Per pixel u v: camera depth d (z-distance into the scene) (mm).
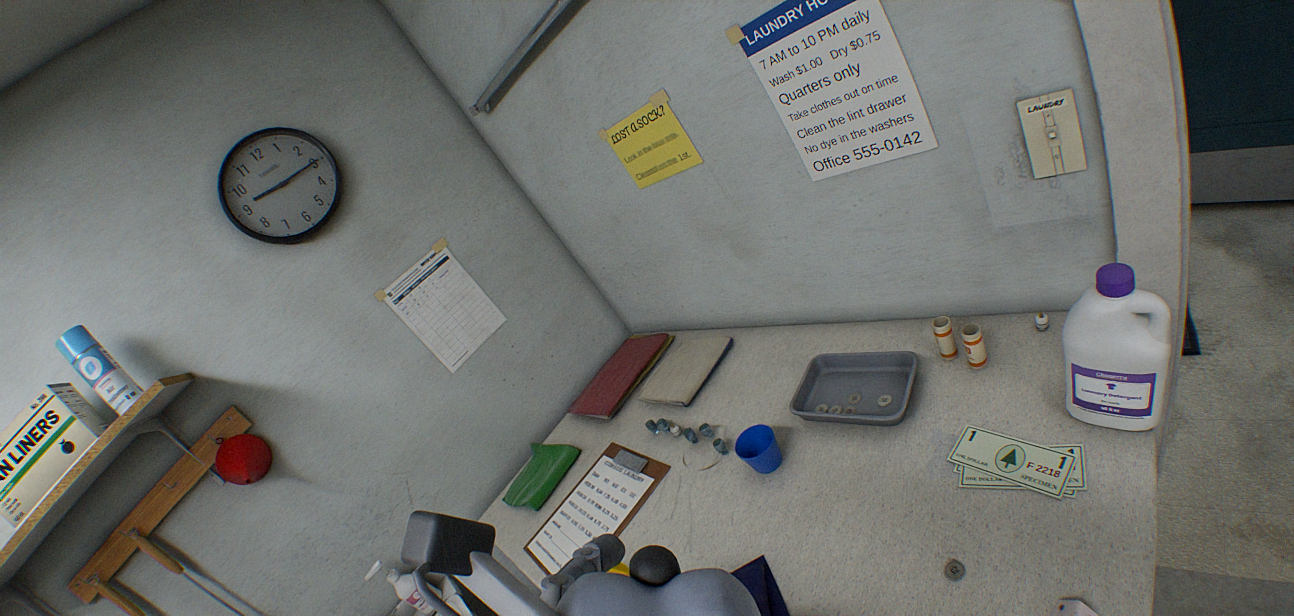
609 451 1038
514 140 1140
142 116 684
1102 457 410
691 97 757
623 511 849
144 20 661
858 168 667
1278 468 650
